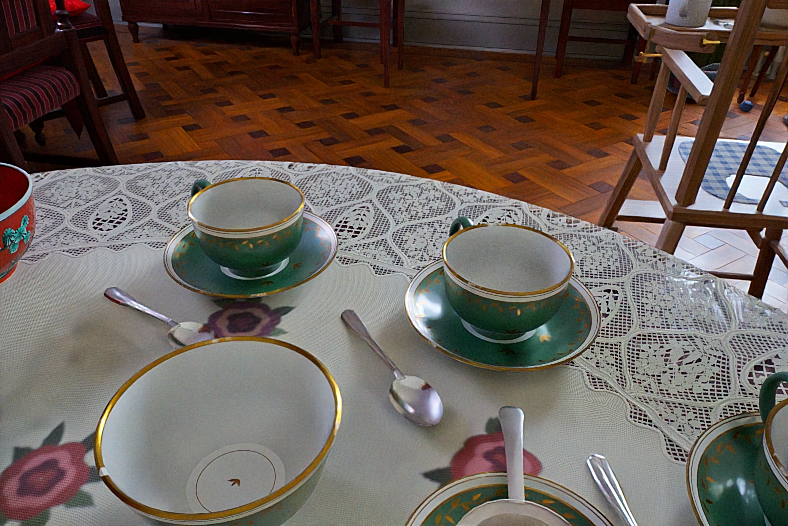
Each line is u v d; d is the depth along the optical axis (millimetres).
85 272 522
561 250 447
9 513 333
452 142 2693
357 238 572
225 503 331
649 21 1202
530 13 3790
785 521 290
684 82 1016
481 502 329
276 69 3550
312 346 448
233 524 274
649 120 1244
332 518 333
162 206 618
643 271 528
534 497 330
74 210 608
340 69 3567
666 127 2875
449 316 466
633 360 441
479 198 634
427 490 348
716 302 493
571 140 2729
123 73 2729
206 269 514
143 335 455
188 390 357
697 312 482
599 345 453
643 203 1504
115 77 3388
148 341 450
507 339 448
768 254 1434
